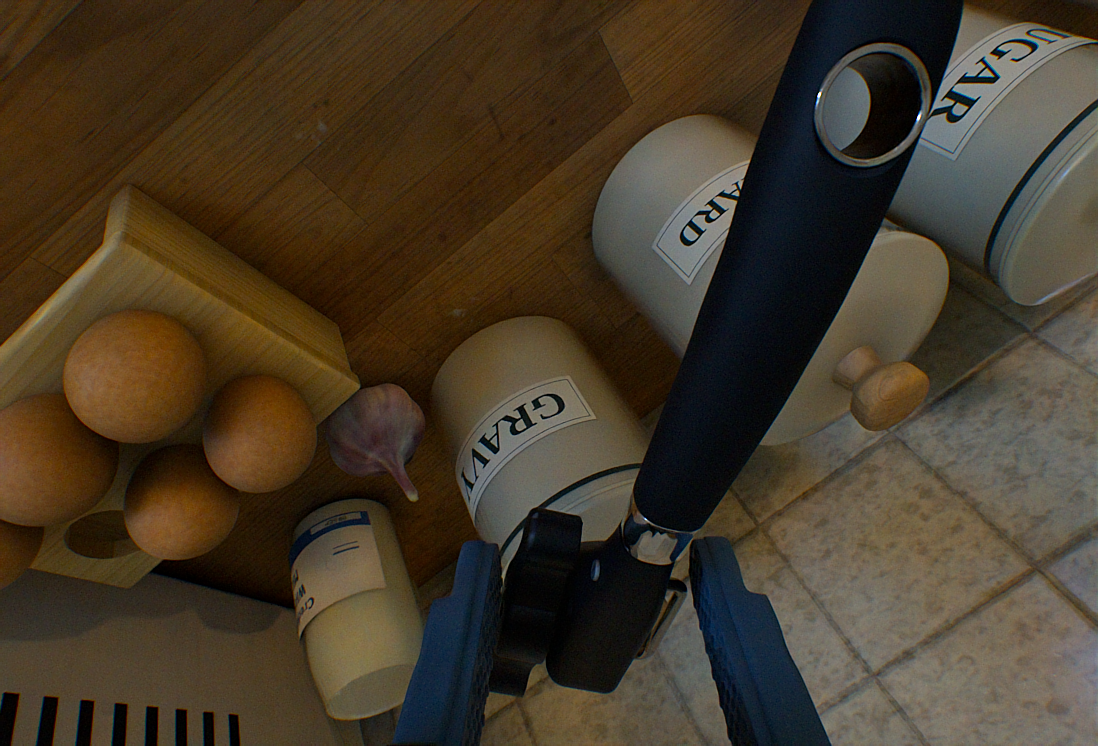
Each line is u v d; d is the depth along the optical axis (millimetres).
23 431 218
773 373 113
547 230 345
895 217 354
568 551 168
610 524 284
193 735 326
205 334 248
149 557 311
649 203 308
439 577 521
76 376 207
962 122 296
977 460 373
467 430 339
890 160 98
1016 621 329
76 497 225
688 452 126
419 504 453
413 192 300
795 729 124
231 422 247
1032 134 272
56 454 220
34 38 212
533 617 178
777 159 100
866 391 251
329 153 273
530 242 346
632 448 306
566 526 170
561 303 383
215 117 248
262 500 389
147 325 220
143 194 252
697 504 134
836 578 379
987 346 401
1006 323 402
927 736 324
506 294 362
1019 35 297
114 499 280
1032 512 348
